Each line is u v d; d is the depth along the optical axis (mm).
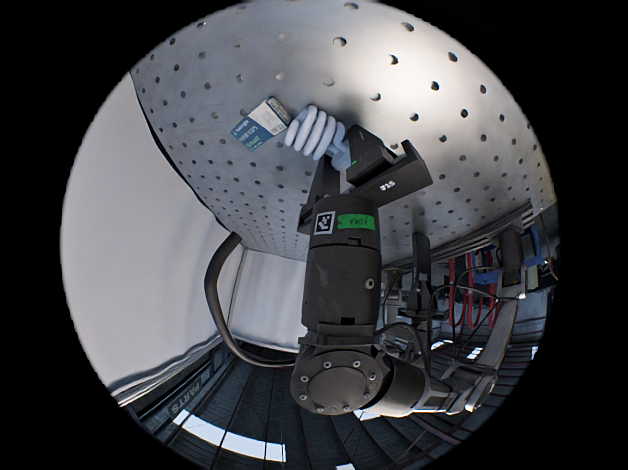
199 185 289
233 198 338
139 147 91
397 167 65
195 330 407
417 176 64
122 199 97
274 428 2306
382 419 2843
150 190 170
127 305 112
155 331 184
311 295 86
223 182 275
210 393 3004
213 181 272
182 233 323
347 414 3715
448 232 268
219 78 65
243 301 821
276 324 800
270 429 2180
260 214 405
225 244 52
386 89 73
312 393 54
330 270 82
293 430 2379
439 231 279
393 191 82
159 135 116
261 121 119
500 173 62
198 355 346
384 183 77
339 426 2787
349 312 72
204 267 488
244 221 477
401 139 124
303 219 181
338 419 3346
